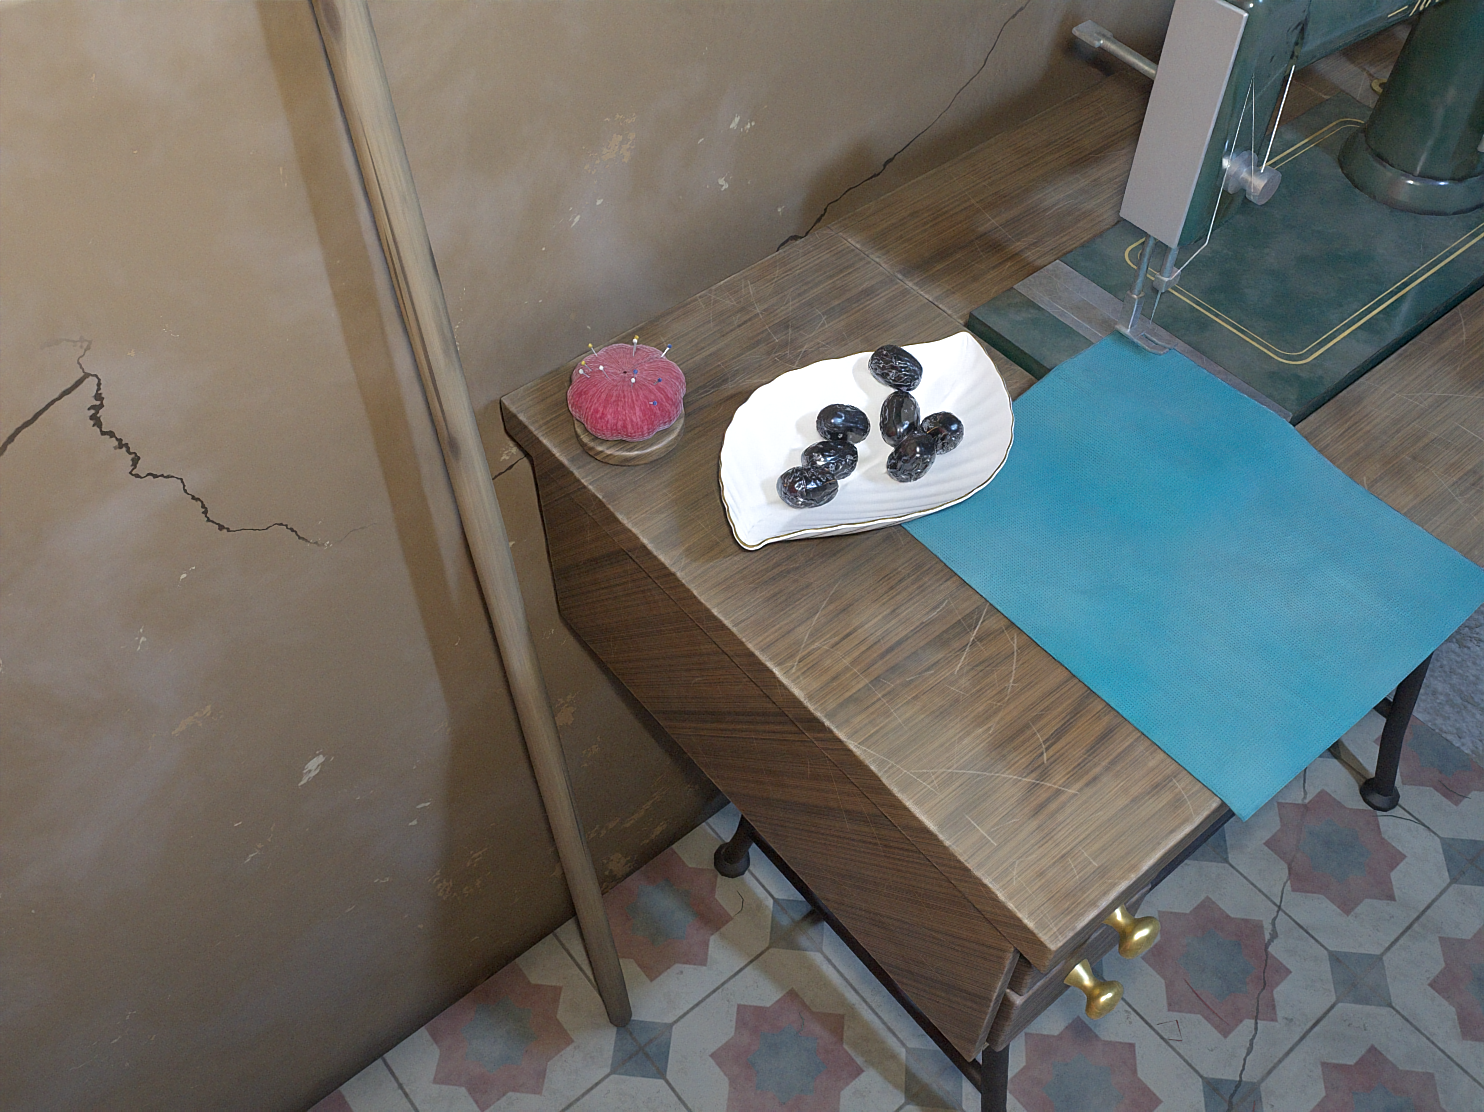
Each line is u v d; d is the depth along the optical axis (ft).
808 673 2.204
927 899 2.219
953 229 2.932
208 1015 3.482
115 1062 3.340
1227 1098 4.194
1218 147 2.162
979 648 2.234
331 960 3.713
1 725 2.442
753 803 2.680
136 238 2.029
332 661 2.931
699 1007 4.380
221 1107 3.821
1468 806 4.829
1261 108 2.161
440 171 2.315
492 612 2.790
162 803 2.858
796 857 2.638
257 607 2.680
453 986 4.308
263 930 3.404
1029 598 2.293
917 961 2.400
